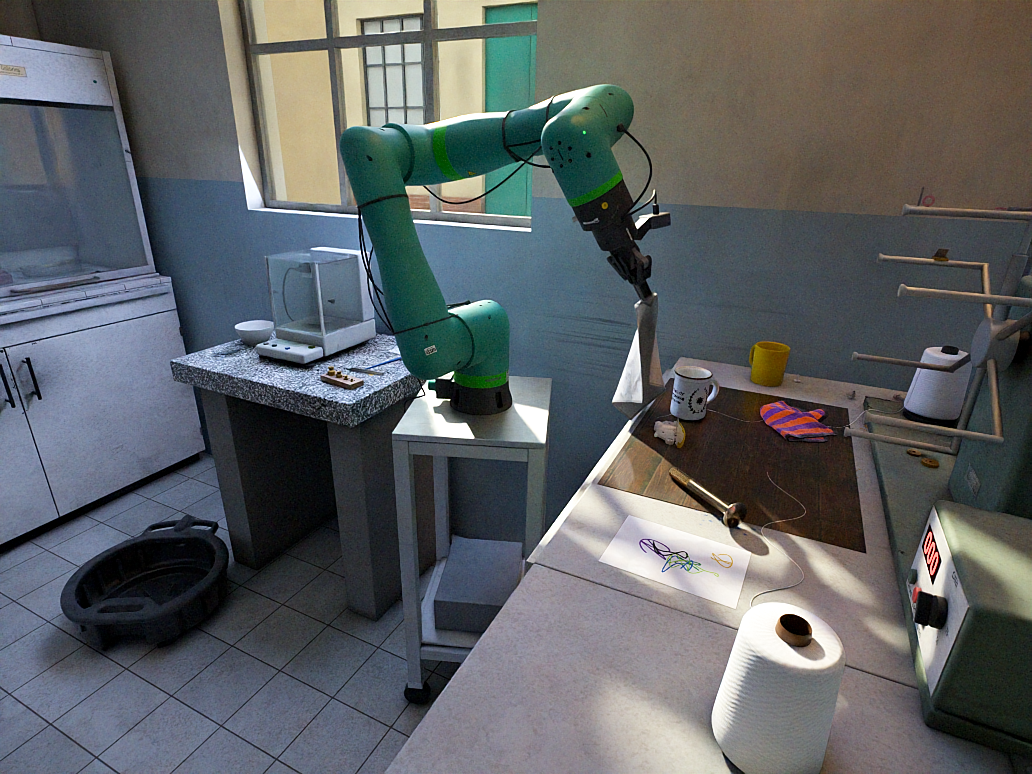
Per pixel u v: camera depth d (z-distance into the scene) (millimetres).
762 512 894
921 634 614
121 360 2353
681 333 1637
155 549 2019
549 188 1666
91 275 2250
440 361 1180
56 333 2123
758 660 471
